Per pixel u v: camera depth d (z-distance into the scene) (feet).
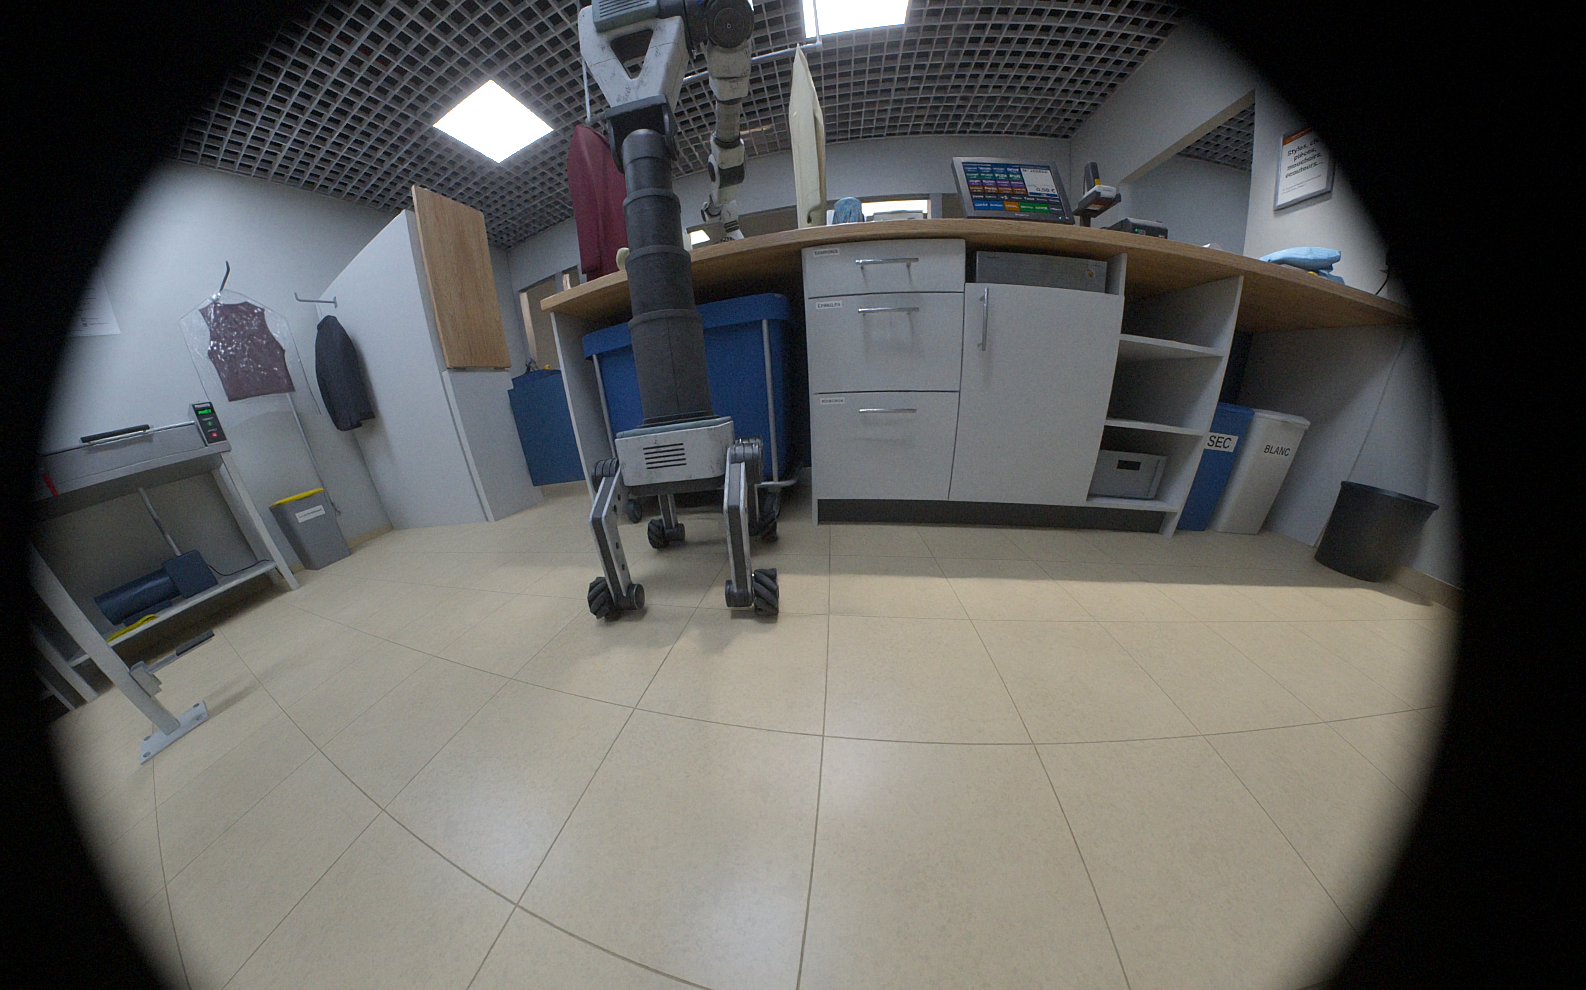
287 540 4.799
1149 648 1.486
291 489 4.800
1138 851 0.707
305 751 1.275
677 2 0.932
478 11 1.921
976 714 1.393
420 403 5.066
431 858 0.920
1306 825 0.487
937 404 2.872
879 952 0.691
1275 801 0.606
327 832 0.913
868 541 3.323
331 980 0.482
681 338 1.965
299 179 3.202
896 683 1.651
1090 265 1.941
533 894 0.865
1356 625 1.033
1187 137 2.210
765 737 1.456
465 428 5.117
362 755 1.312
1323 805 0.495
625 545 3.862
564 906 0.841
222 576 3.619
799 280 3.342
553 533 4.669
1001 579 2.420
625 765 1.361
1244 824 0.608
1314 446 1.940
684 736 1.493
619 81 1.213
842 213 2.712
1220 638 1.386
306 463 5.039
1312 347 1.718
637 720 1.593
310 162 2.915
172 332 2.259
